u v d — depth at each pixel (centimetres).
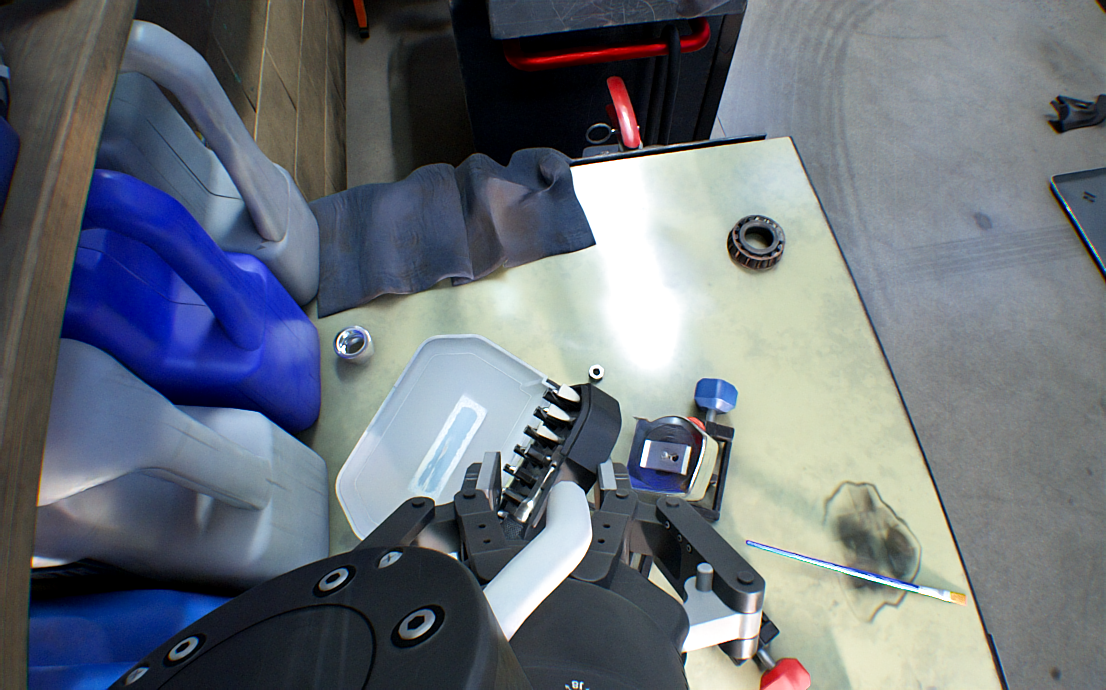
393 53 209.9
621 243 64.5
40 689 24.0
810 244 64.5
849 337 60.0
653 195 67.1
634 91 105.0
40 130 17.9
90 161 19.2
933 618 49.0
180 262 37.1
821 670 47.6
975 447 151.4
